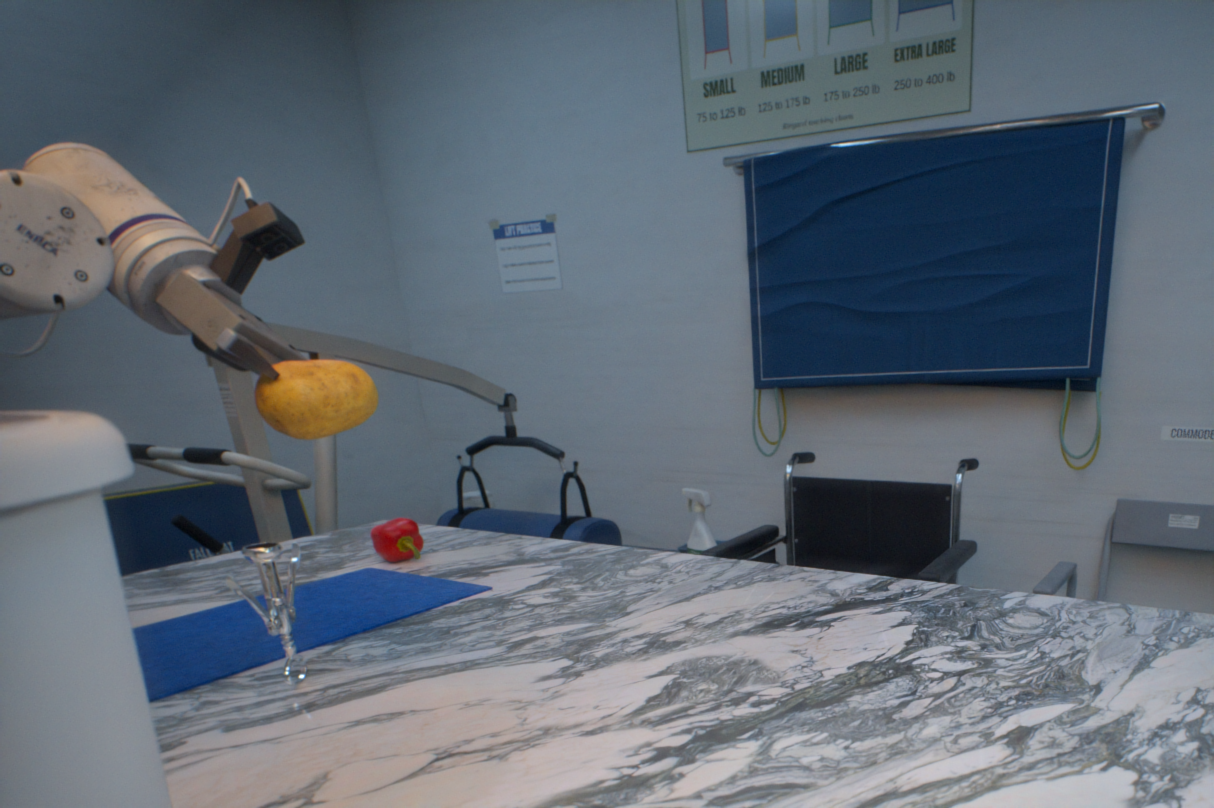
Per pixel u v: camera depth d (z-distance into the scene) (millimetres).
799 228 2219
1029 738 761
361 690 896
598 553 1467
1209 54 1779
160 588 1304
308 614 1147
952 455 2330
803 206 2194
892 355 2227
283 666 969
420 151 2770
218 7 2368
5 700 347
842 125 2155
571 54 2417
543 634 1060
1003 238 2009
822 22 2091
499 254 2769
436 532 1664
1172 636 1011
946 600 1166
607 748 757
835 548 2200
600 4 2328
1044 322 2034
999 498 2313
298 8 2564
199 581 1340
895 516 2101
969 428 2283
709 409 2621
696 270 2478
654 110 2365
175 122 2319
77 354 2197
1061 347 2036
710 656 975
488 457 3108
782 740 767
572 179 2555
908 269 2132
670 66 2301
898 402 2345
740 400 2562
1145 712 809
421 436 3183
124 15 2169
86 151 759
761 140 2260
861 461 2456
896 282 2157
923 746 750
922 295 2139
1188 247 1915
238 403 1783
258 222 764
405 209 2881
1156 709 815
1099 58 1866
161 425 2397
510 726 804
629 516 2908
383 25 2665
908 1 1992
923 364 2199
